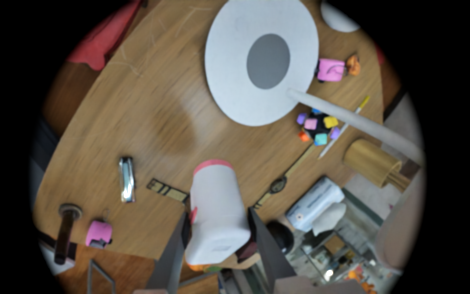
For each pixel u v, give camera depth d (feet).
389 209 4.778
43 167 1.833
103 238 0.892
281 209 1.732
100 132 0.709
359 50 0.969
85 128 0.673
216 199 0.536
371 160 1.387
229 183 0.591
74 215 0.833
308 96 0.784
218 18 0.584
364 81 1.151
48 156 1.996
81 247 4.010
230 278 7.480
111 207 0.948
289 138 1.188
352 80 1.100
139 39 0.575
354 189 5.706
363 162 1.444
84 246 4.032
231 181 0.605
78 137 0.679
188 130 0.871
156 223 1.162
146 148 0.839
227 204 0.528
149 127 0.787
